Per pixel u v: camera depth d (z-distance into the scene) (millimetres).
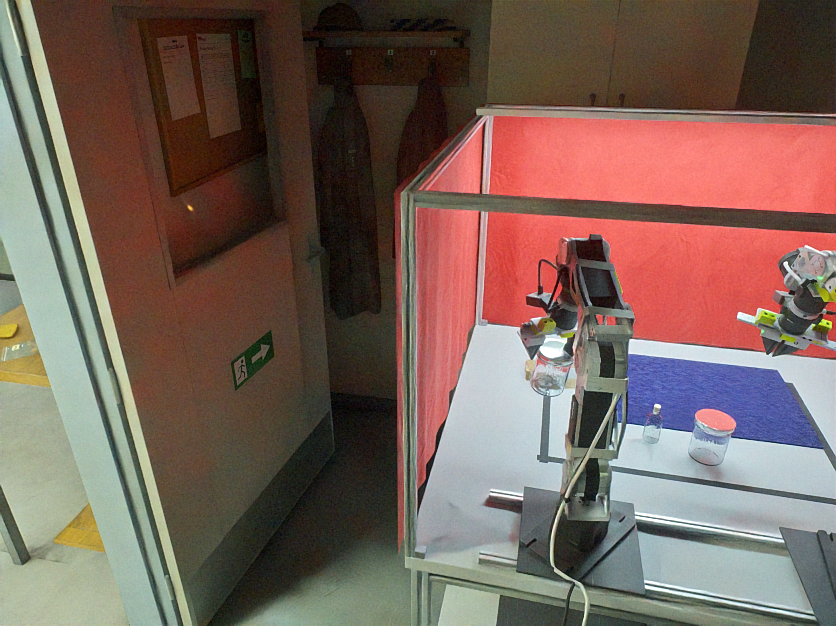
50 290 1384
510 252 1909
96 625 2000
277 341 2144
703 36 1830
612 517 1191
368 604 2068
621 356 991
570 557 1103
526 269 1918
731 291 1801
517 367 1778
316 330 2424
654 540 1184
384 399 3071
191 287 1657
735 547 1168
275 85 1884
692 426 1510
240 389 1965
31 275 1376
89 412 1540
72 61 1206
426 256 1103
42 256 1344
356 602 2076
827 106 2101
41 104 1212
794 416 1547
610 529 1163
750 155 1629
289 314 2197
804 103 2112
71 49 1200
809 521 1228
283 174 2007
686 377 1717
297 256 2187
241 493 2069
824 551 1113
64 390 1523
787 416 1547
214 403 1840
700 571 1117
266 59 1844
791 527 1214
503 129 1751
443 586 2133
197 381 1745
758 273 1764
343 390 3111
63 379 1506
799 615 1012
